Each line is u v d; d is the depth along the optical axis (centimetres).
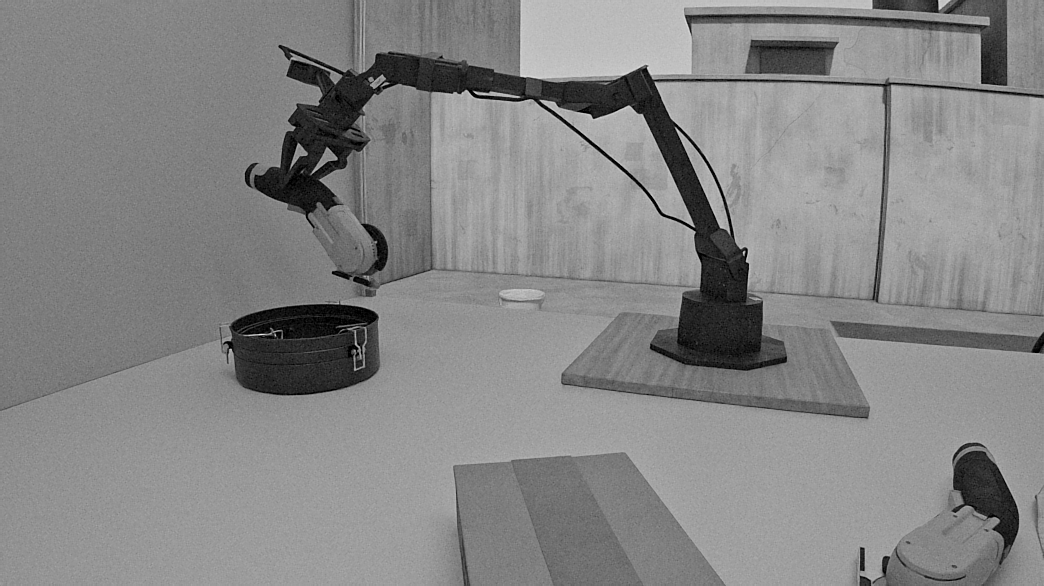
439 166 607.2
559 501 39.0
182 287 89.3
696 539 43.0
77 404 65.2
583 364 81.3
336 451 57.7
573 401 72.2
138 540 39.9
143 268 81.9
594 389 76.3
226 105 94.1
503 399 72.8
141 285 81.8
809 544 41.2
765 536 42.8
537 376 81.4
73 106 67.7
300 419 65.3
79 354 72.2
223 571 37.6
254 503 47.1
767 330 99.1
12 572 33.4
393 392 74.7
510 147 575.8
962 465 43.0
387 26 510.8
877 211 464.7
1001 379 74.4
